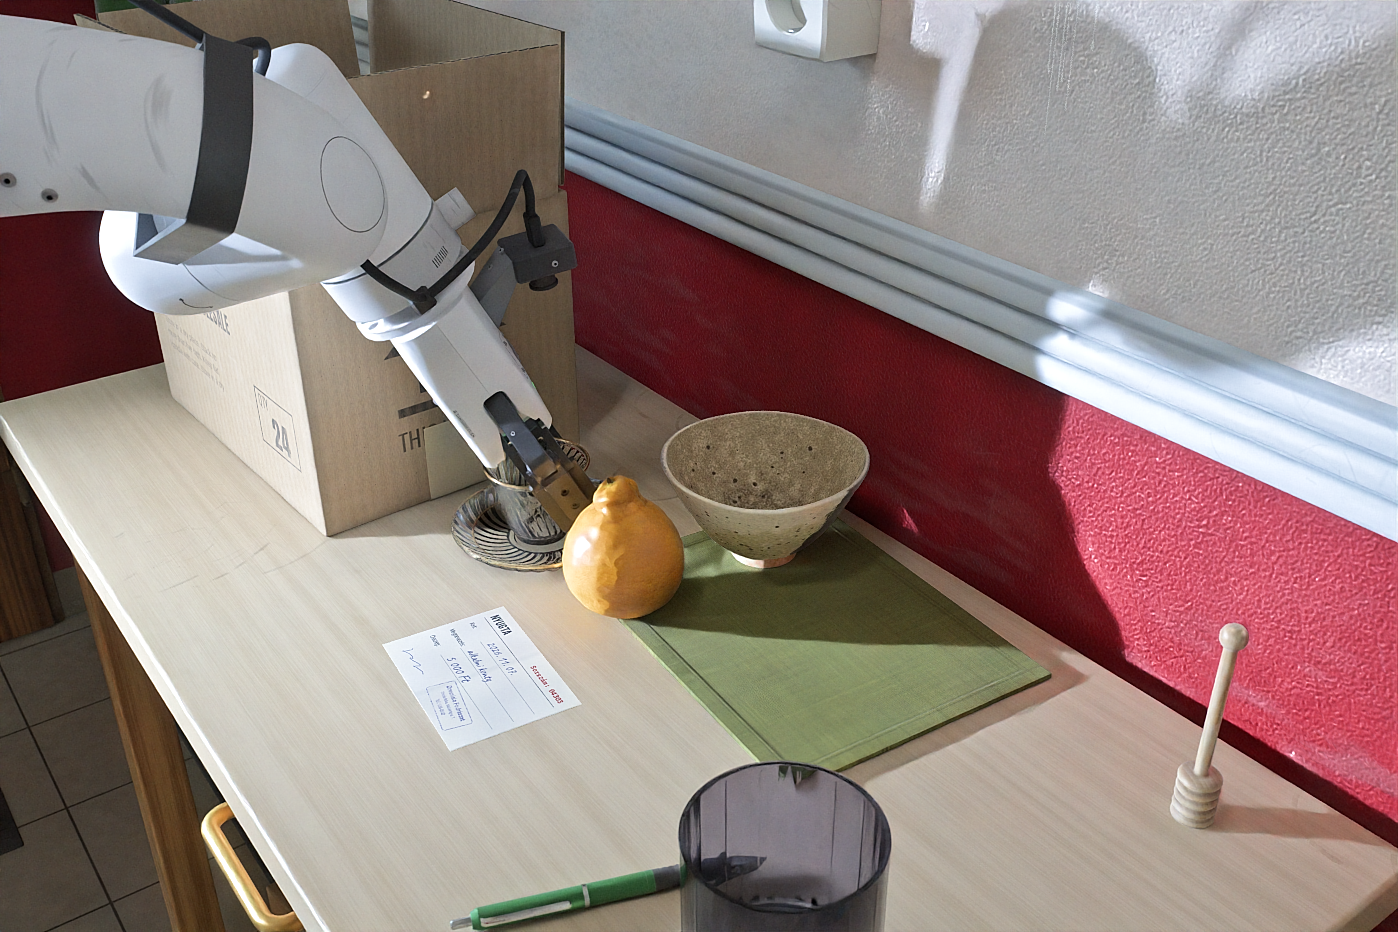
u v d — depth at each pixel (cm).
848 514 89.7
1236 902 60.4
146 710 116.0
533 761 68.7
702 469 85.6
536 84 83.7
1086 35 66.8
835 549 85.2
